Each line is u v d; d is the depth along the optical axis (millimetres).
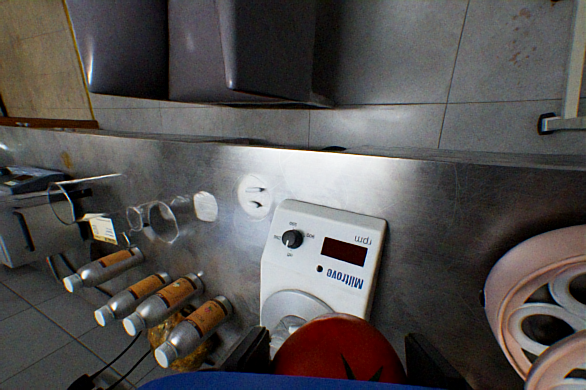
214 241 501
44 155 785
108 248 745
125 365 698
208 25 845
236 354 95
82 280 553
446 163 277
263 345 115
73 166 714
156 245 611
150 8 890
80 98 2273
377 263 301
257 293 480
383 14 1018
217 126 1588
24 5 2279
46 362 711
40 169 781
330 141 1260
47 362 711
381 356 104
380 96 1099
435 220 297
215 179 456
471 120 969
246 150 405
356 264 304
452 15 921
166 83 1076
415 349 102
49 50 2295
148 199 577
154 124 1879
